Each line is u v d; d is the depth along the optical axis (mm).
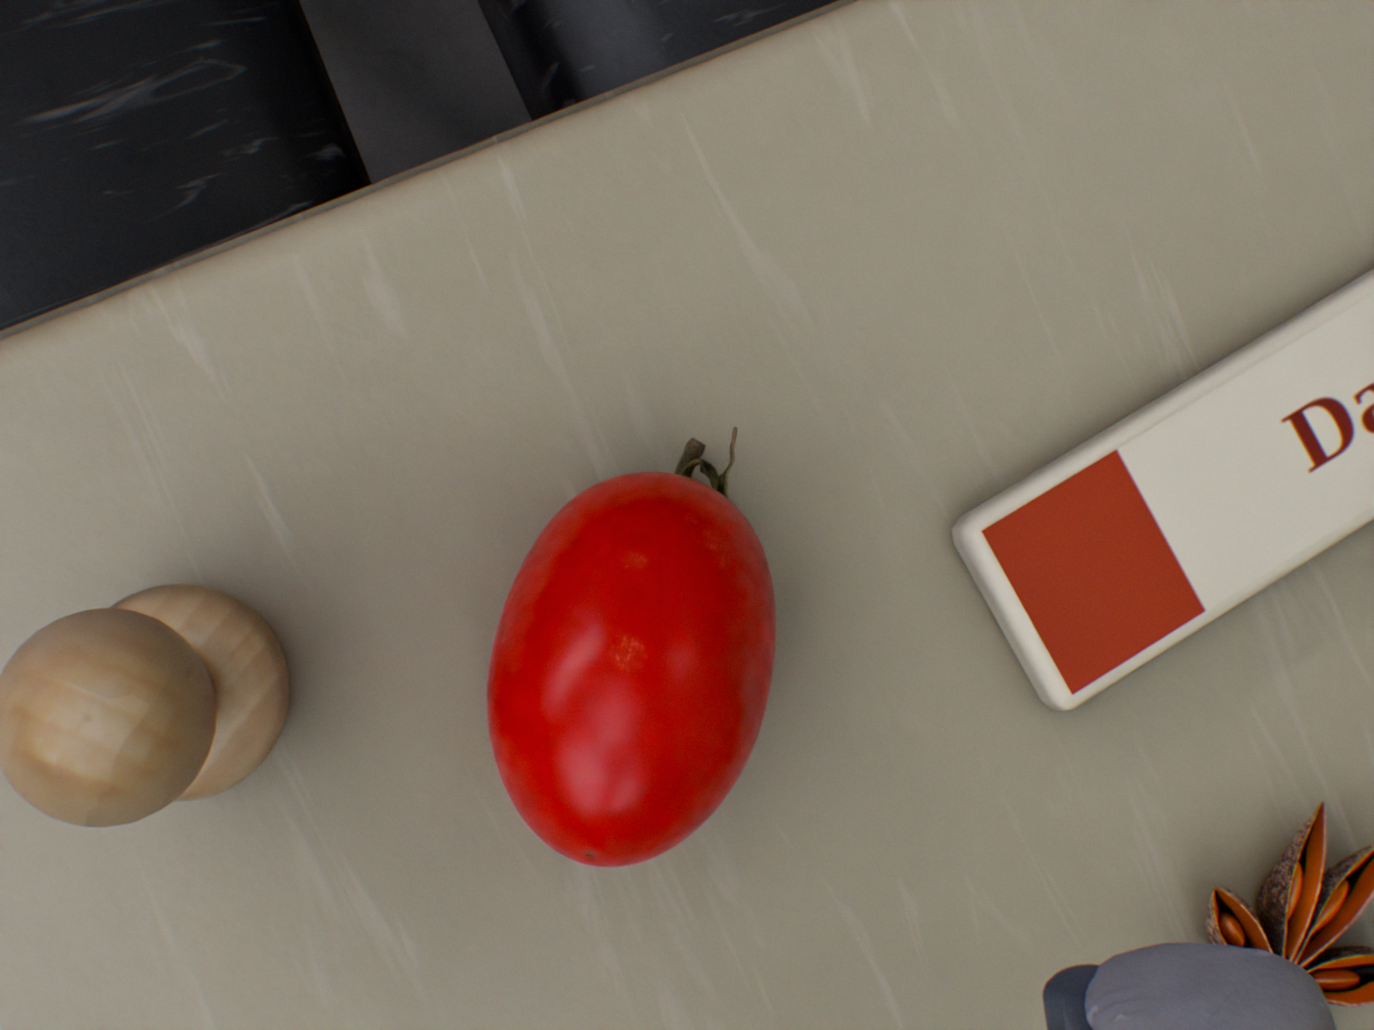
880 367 237
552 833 199
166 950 217
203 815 219
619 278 232
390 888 222
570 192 231
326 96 526
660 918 228
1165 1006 99
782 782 232
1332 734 245
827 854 232
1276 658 245
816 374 235
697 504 209
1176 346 245
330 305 225
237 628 195
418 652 224
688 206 234
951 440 238
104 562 218
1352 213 250
